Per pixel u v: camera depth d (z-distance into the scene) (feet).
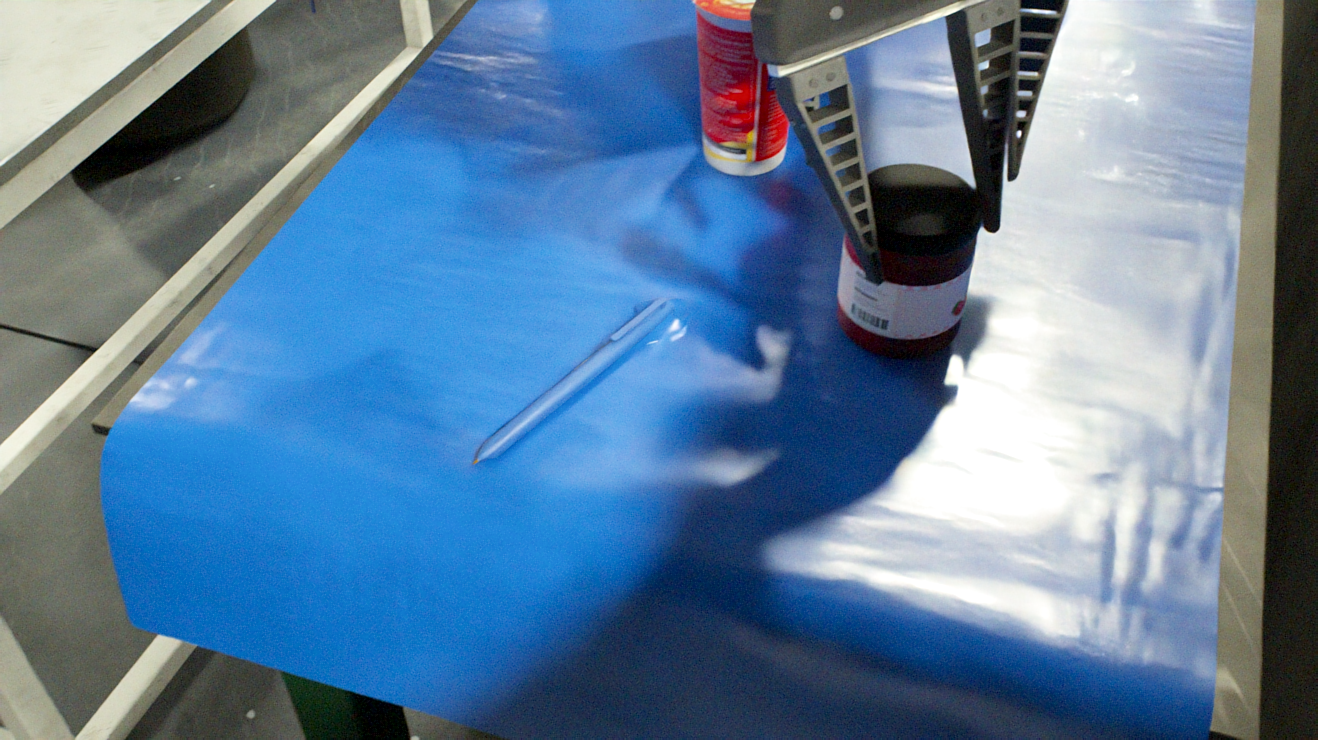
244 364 2.264
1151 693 1.787
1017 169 2.220
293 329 2.334
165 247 6.773
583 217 2.551
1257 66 2.908
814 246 2.482
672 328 2.318
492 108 2.817
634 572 1.951
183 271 5.597
